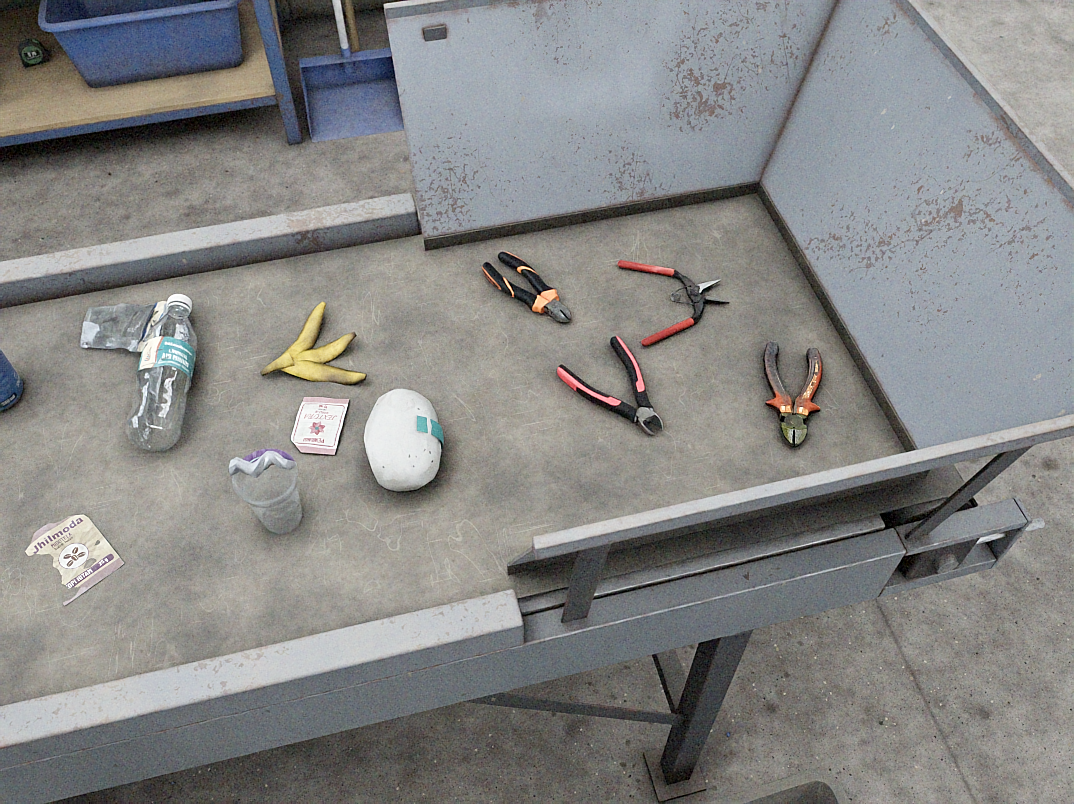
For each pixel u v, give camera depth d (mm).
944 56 1197
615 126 1372
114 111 2584
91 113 2578
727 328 1311
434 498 1147
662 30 1326
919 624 1912
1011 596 1949
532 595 1075
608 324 1314
